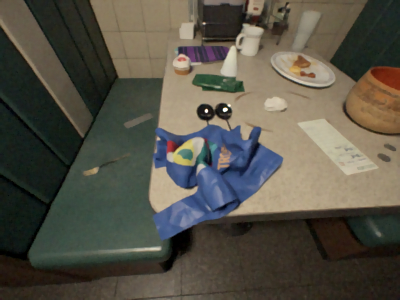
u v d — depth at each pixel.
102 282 0.828
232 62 0.621
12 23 0.502
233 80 0.587
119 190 0.643
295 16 1.055
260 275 0.862
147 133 0.848
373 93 0.402
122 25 1.034
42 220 0.569
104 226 0.558
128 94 1.073
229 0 0.729
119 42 1.098
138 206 0.605
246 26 0.812
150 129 0.868
